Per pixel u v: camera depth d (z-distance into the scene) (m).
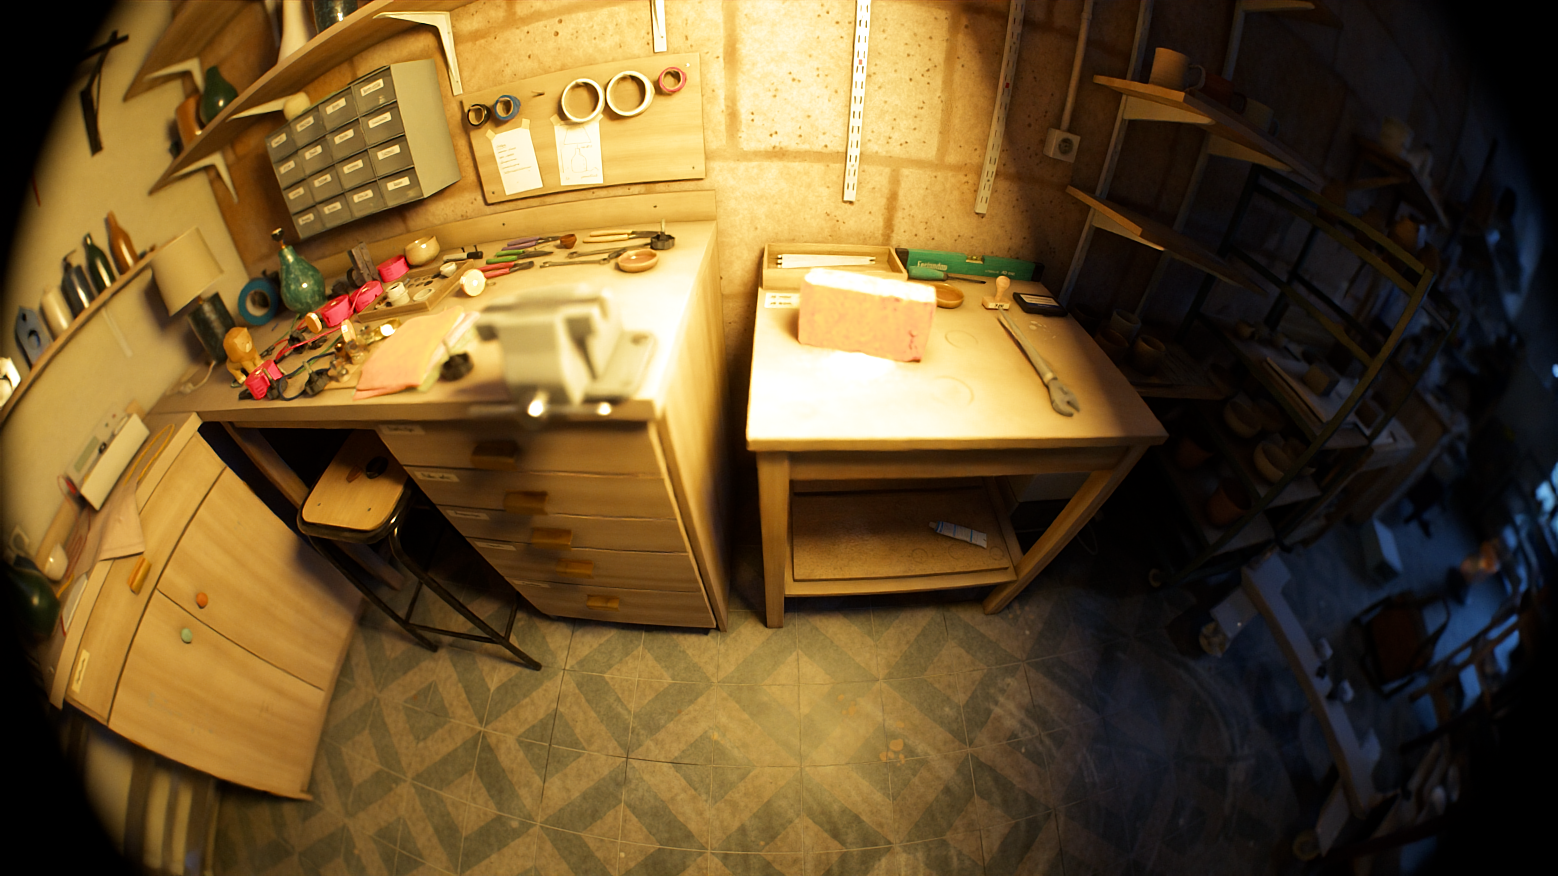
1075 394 0.655
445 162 0.722
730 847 0.724
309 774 0.580
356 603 0.960
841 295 0.647
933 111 0.755
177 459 0.396
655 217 0.904
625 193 0.878
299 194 0.591
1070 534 0.826
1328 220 0.526
